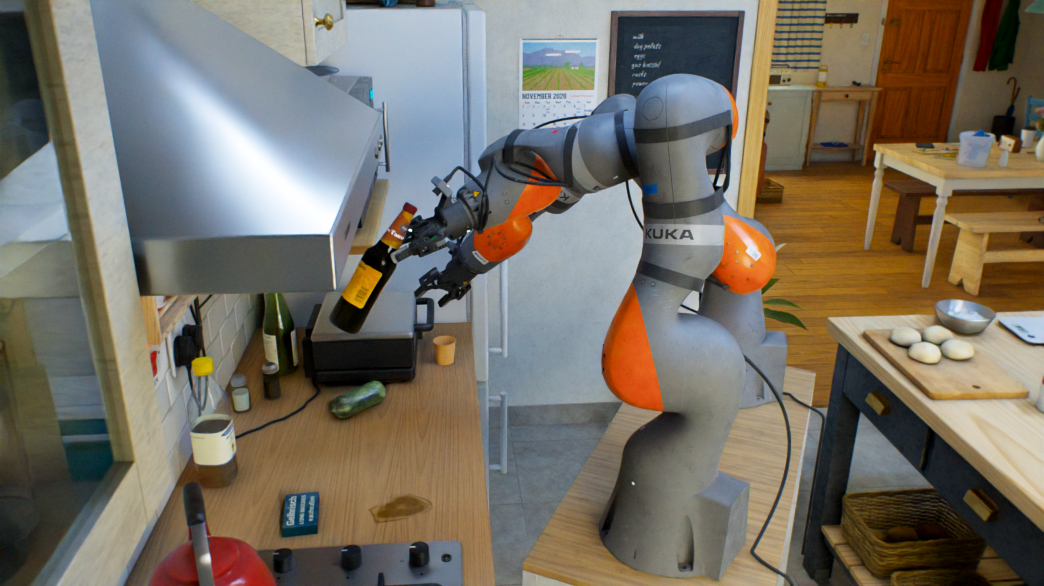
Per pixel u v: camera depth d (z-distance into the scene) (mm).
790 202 7090
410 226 1603
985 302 4939
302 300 2365
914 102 8516
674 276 1330
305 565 1409
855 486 3164
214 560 1152
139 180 653
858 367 2328
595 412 3591
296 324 2390
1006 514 1721
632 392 1357
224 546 1182
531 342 3455
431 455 1742
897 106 8522
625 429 1883
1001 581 2367
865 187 7593
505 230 1980
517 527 2926
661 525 1414
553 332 3446
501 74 3051
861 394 2315
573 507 1607
